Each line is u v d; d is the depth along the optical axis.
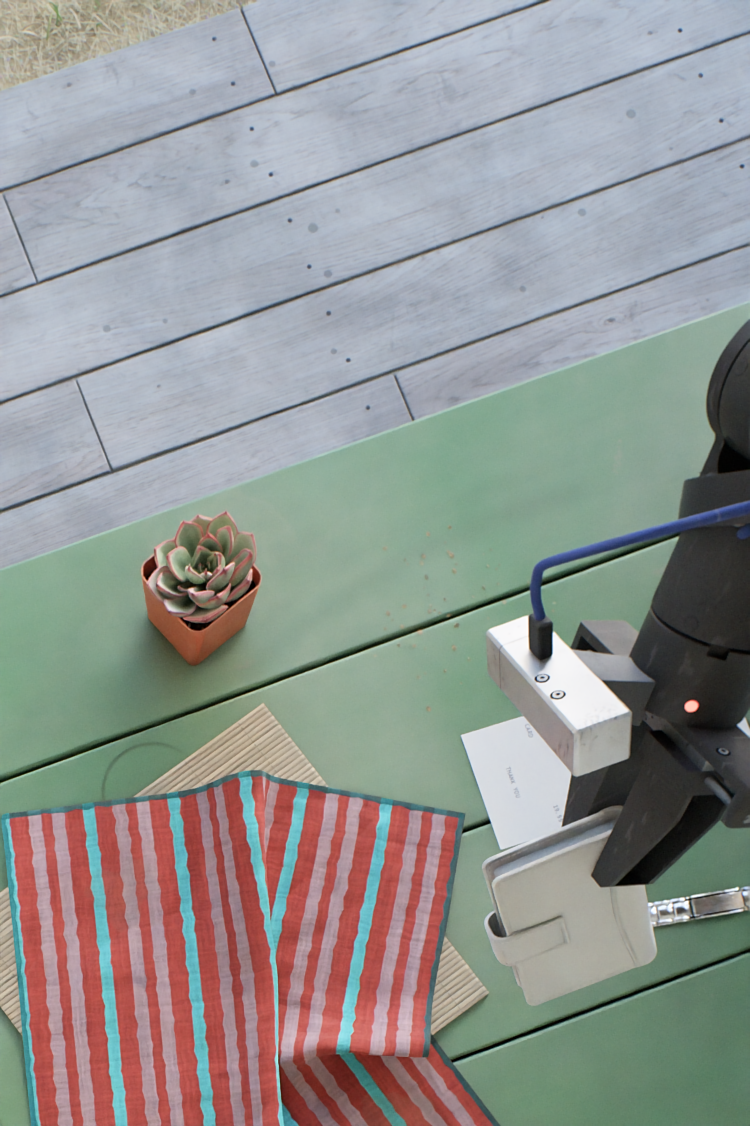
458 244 1.593
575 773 0.500
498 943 0.627
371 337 1.582
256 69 1.617
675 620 0.500
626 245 1.592
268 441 1.570
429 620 0.778
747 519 0.452
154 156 1.607
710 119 1.607
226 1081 0.745
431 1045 0.750
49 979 0.754
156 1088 0.747
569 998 0.755
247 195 1.601
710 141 1.604
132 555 0.783
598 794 0.587
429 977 0.753
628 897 0.614
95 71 1.618
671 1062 0.751
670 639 0.505
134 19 1.638
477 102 1.611
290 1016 0.751
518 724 0.771
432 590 0.780
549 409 0.790
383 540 0.783
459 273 1.590
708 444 0.787
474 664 0.775
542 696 0.505
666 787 0.537
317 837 0.761
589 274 1.589
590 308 1.584
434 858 0.762
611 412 0.790
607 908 0.619
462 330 1.583
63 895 0.759
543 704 0.506
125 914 0.757
